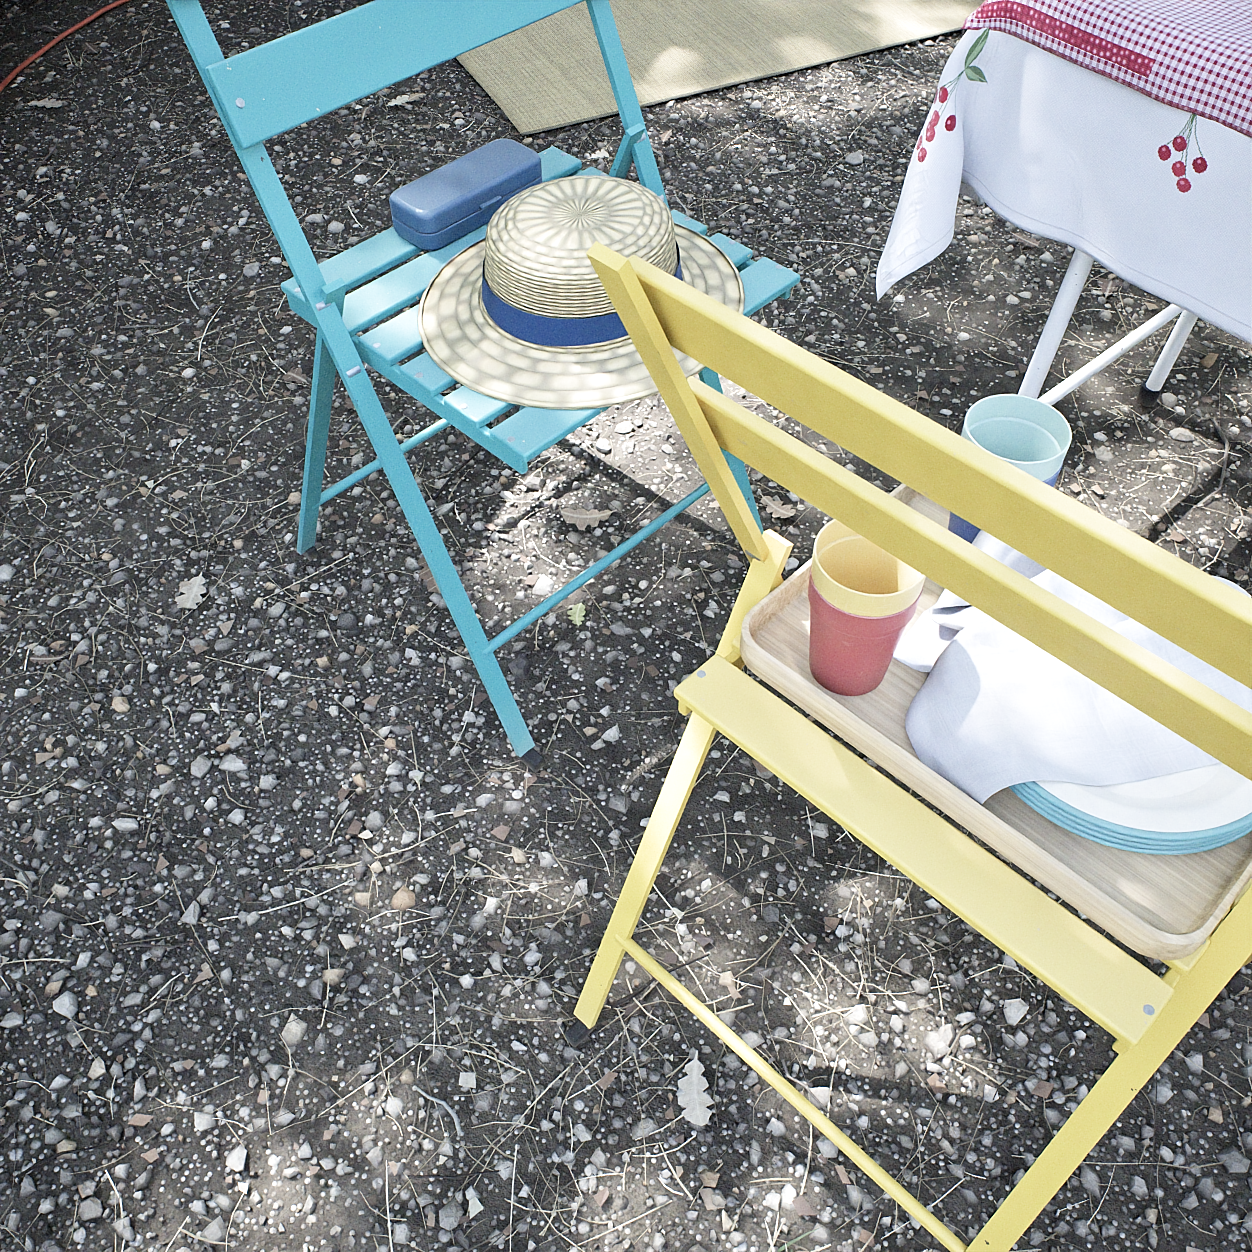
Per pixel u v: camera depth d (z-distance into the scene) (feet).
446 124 7.559
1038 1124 3.692
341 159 7.320
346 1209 3.538
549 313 3.502
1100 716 2.663
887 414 1.770
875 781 2.675
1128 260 3.634
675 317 2.039
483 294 3.673
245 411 5.828
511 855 4.277
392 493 5.465
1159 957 2.385
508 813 4.388
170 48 8.264
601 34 4.004
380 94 7.831
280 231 3.454
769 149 7.395
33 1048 3.857
